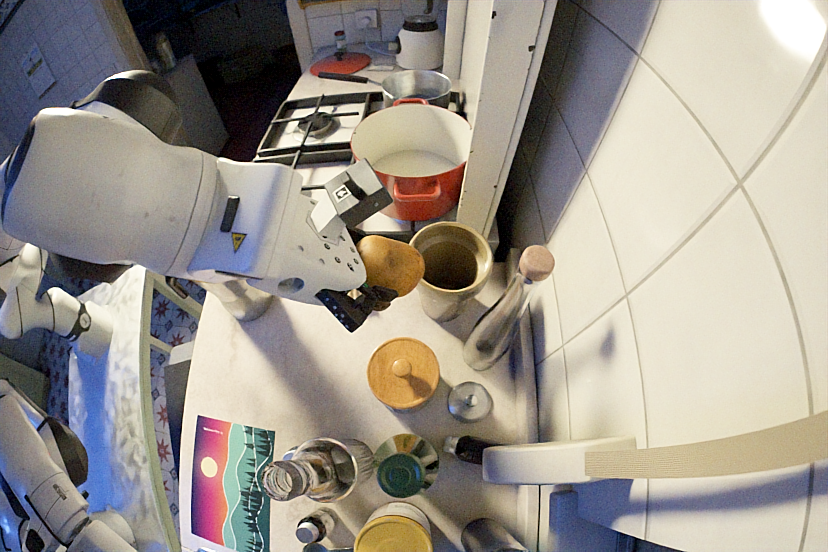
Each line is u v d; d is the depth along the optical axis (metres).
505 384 0.514
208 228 0.163
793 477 0.058
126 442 0.532
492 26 0.227
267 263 0.160
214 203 0.162
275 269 0.165
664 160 0.179
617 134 0.236
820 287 0.061
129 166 0.112
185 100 1.494
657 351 0.200
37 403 1.095
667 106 0.159
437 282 0.574
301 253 0.228
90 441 0.516
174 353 1.216
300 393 0.507
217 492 0.428
